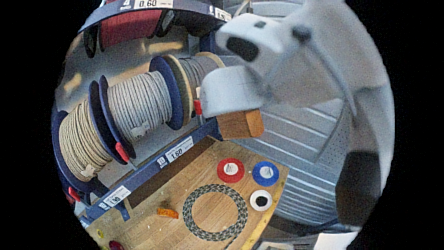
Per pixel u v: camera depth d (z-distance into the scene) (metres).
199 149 0.630
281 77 0.072
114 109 0.171
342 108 0.222
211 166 0.532
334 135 0.263
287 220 0.767
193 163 0.545
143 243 0.146
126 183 0.154
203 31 0.359
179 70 0.279
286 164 0.521
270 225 0.770
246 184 0.442
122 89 0.191
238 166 0.502
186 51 0.526
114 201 0.117
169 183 0.434
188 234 0.246
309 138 0.375
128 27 0.115
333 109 0.255
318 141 0.348
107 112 0.138
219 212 0.337
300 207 0.573
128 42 0.243
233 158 0.544
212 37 0.391
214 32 0.384
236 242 0.225
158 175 0.461
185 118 0.392
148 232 0.205
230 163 0.517
